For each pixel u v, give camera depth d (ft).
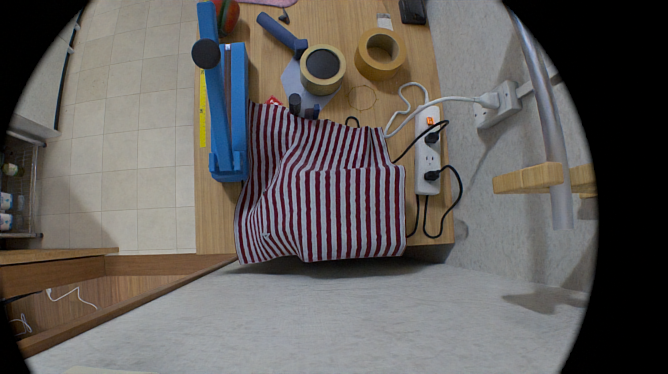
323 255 1.563
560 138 0.527
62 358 0.597
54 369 0.530
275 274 1.995
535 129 1.141
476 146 1.626
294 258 3.174
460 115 1.766
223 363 0.621
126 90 4.709
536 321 0.713
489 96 1.277
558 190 0.536
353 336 0.760
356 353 0.649
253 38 1.979
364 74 1.940
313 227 1.540
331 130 1.928
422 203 1.934
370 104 1.960
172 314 1.038
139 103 4.699
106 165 4.659
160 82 4.713
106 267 4.588
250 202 1.924
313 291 1.371
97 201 4.636
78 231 4.617
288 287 1.499
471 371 0.507
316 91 1.890
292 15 1.986
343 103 1.960
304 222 1.546
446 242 1.924
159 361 0.626
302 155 1.872
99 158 4.664
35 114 3.895
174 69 4.721
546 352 0.516
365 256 1.582
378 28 1.821
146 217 4.626
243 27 1.983
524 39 0.553
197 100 1.961
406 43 1.979
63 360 0.587
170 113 4.691
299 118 1.895
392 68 1.809
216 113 1.515
